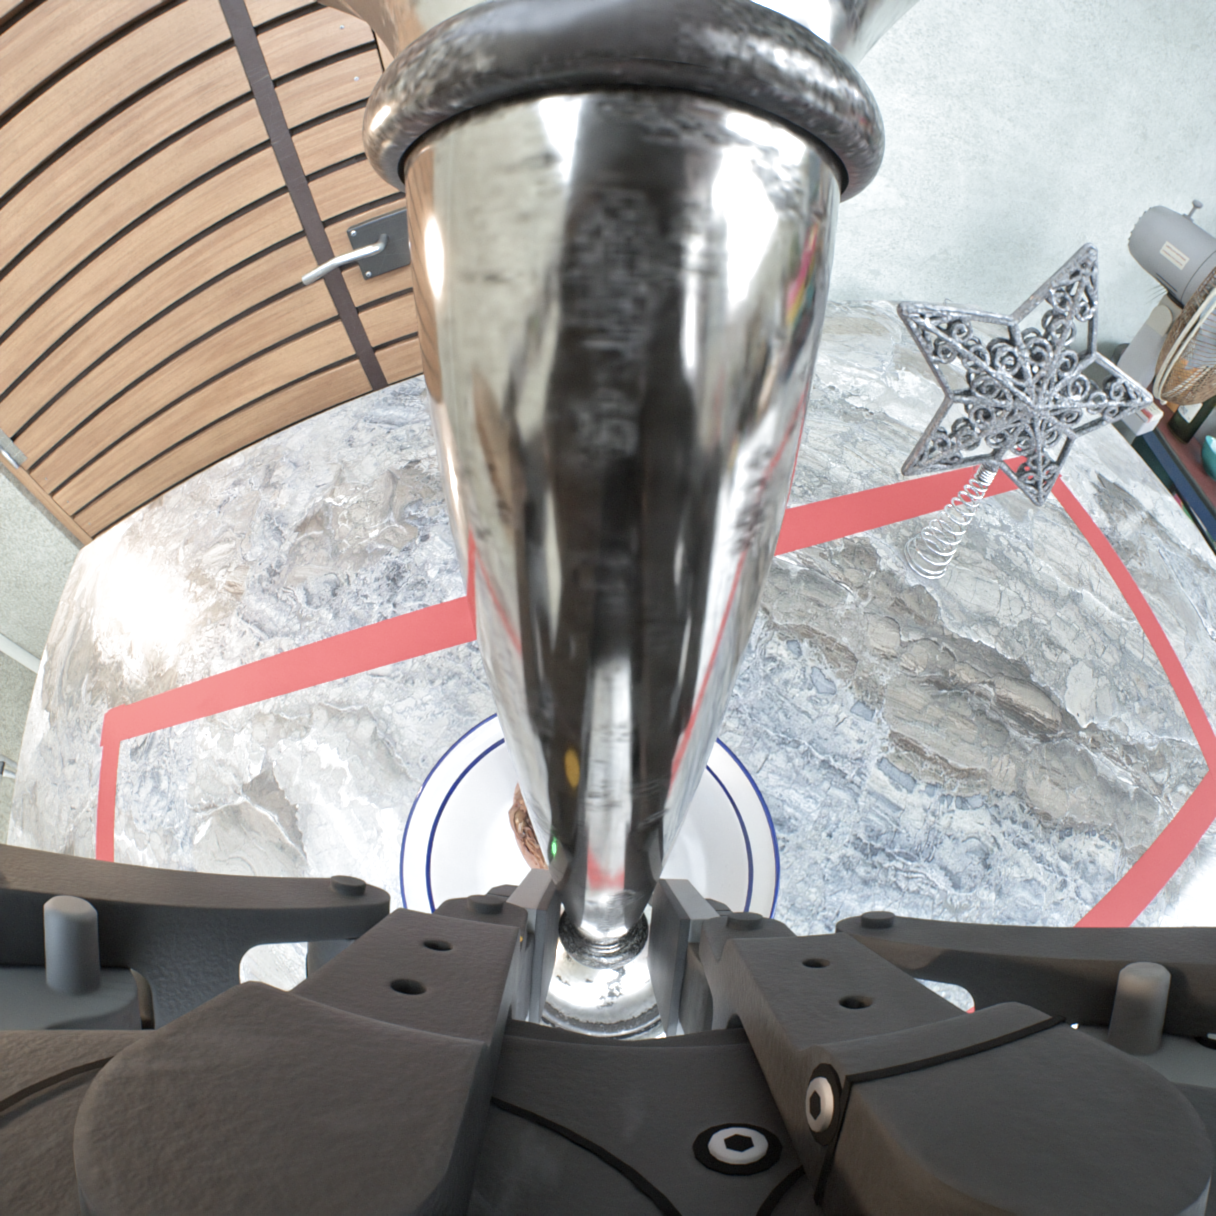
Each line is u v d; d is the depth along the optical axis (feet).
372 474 1.413
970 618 0.982
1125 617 0.909
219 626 1.174
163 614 1.231
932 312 0.574
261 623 1.161
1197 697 0.732
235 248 1.473
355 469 1.440
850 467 1.251
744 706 0.945
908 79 1.229
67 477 1.874
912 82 1.240
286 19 0.716
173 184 1.051
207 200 1.205
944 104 1.319
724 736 0.918
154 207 1.105
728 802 0.731
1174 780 0.650
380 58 1.024
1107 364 0.490
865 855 0.763
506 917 0.185
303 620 1.150
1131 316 2.629
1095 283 0.393
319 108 1.097
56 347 1.296
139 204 1.028
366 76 1.052
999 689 0.884
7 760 1.708
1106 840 0.644
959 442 0.752
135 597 1.297
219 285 1.583
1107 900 0.572
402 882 0.666
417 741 0.963
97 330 1.365
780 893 0.752
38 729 1.030
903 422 1.346
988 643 0.943
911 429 1.327
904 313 0.594
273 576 1.244
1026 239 2.062
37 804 0.867
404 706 1.006
